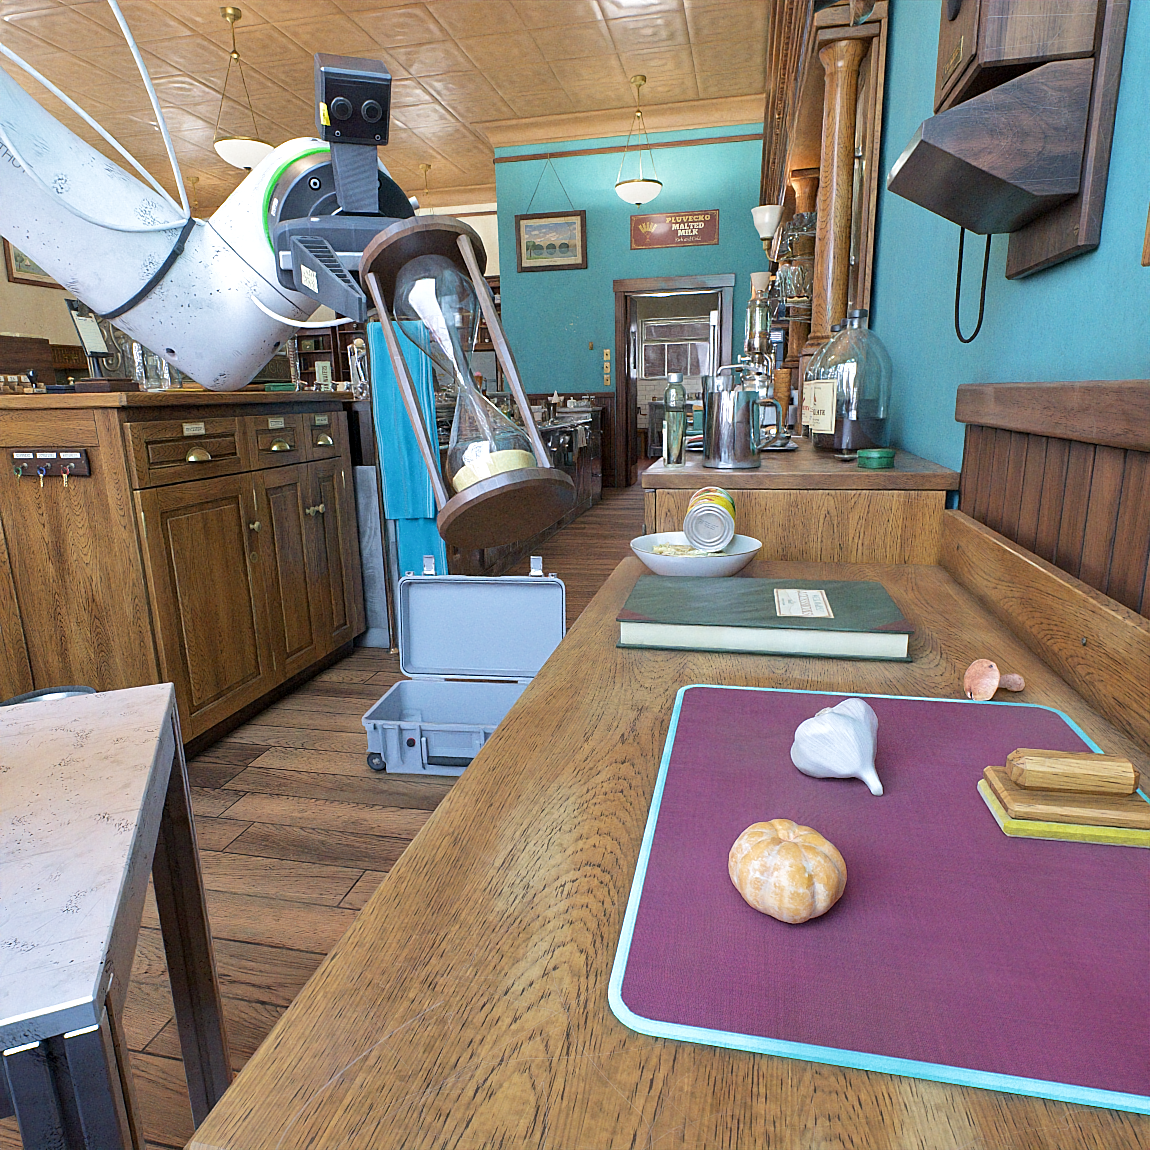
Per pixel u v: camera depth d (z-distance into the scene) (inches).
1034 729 24.74
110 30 229.90
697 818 20.03
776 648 32.49
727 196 307.78
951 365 52.54
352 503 123.01
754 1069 12.72
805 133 113.06
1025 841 18.71
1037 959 14.87
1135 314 27.62
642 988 14.36
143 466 80.13
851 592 36.97
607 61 259.01
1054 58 29.94
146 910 64.71
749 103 294.86
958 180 33.45
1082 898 16.60
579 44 245.72
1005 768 20.47
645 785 21.97
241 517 96.25
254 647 99.83
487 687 95.74
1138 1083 12.20
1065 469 33.00
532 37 240.29
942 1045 12.98
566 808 20.84
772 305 200.25
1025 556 33.80
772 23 121.30
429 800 81.32
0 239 337.41
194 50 244.31
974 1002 13.87
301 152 21.90
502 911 16.74
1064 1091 12.09
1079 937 15.43
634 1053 13.08
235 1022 52.86
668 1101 12.18
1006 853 18.25
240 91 277.55
